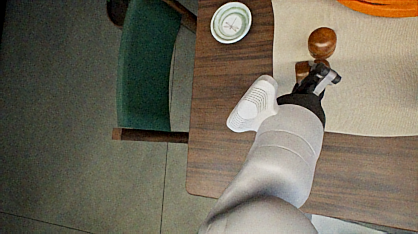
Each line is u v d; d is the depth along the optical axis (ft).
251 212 0.594
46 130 6.261
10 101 6.904
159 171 4.942
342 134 1.650
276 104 1.048
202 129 2.021
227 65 2.008
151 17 2.139
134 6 2.010
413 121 1.522
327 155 1.667
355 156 1.608
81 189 5.618
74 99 6.039
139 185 5.073
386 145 1.557
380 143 1.569
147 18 2.107
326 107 1.702
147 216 4.919
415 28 1.577
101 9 6.066
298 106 1.027
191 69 4.953
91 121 5.756
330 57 1.731
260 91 0.988
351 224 2.807
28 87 6.707
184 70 5.009
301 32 1.824
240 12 1.983
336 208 1.613
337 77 1.098
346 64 1.690
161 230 4.771
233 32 1.993
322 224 2.908
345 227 2.824
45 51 6.632
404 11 1.473
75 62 6.178
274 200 0.627
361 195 1.573
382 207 1.528
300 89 1.212
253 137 1.861
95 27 6.069
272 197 0.641
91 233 5.375
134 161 5.188
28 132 6.491
